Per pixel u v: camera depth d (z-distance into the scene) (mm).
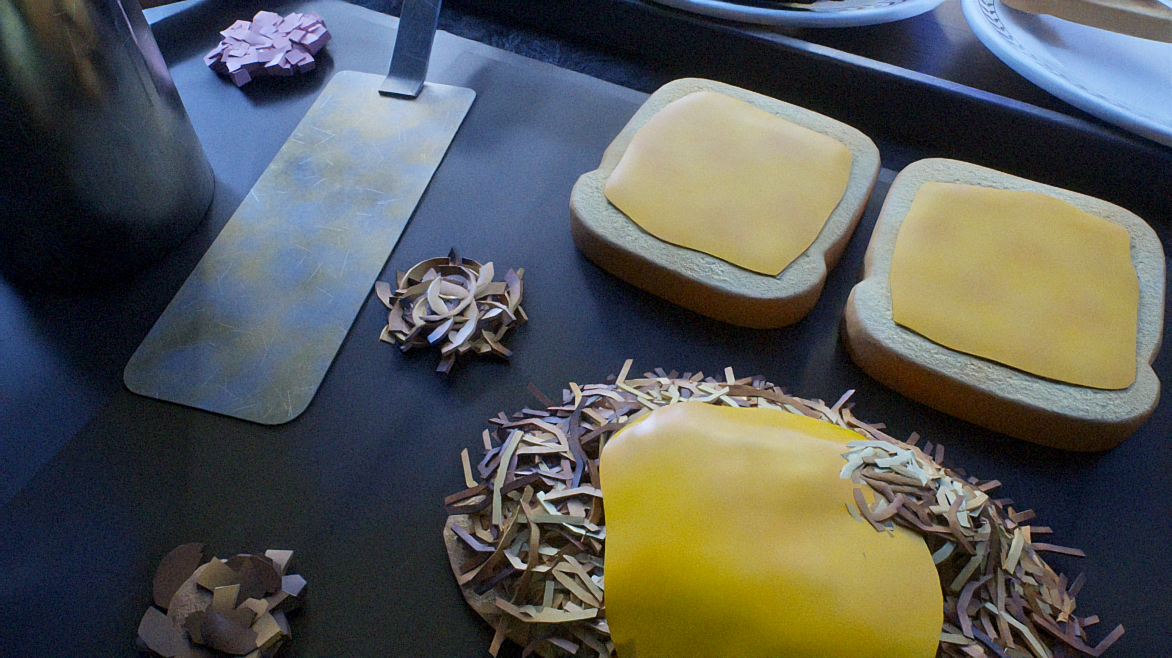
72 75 266
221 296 325
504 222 350
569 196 360
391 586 255
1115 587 253
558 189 362
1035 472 277
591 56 463
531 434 270
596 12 460
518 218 352
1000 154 407
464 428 290
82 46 263
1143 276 304
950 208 321
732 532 225
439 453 284
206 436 287
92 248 315
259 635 236
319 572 258
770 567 218
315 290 327
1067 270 301
